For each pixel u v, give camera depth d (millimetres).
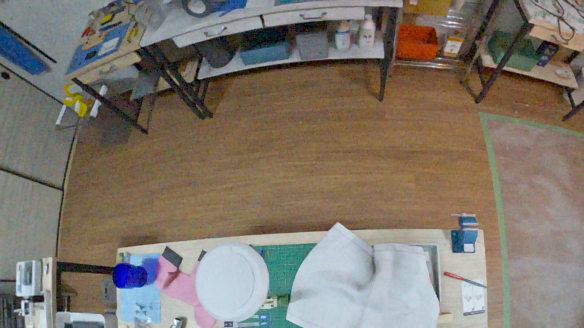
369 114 1480
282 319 715
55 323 725
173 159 1467
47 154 1247
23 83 909
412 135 1476
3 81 777
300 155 1468
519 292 1442
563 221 1462
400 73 1495
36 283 687
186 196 1457
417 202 1459
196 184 1460
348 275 705
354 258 710
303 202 1457
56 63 929
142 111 1485
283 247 722
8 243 1010
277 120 1477
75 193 1460
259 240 724
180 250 723
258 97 1485
